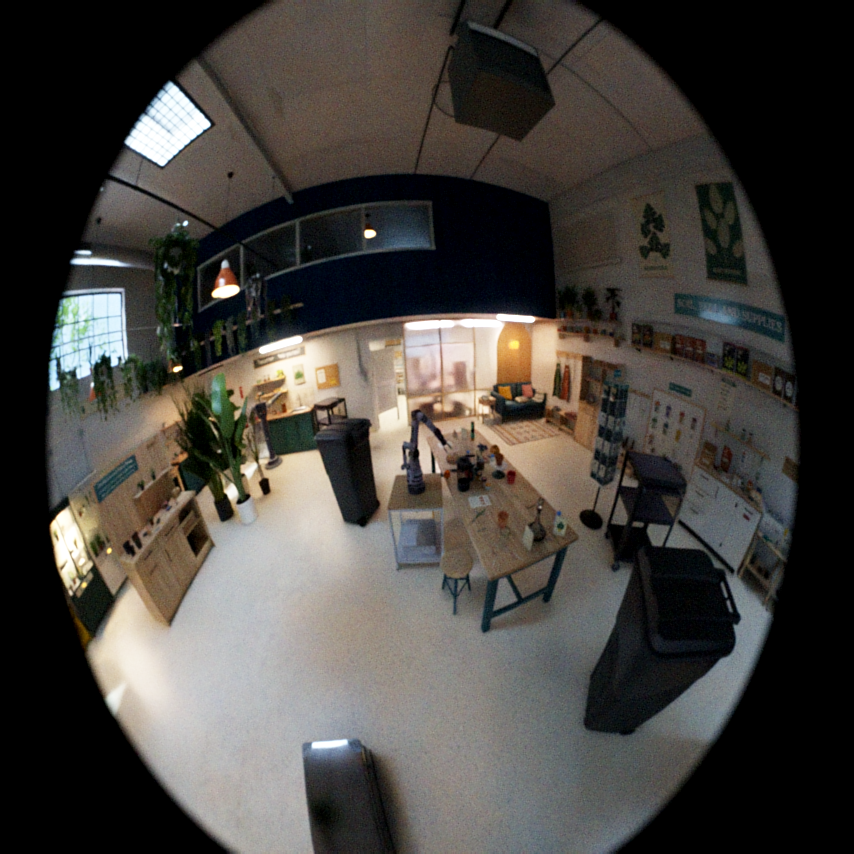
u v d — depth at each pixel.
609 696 0.625
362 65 1.024
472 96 0.891
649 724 0.465
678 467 2.119
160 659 0.751
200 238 2.741
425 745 0.973
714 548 1.099
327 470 2.929
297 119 1.530
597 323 3.805
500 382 6.633
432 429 2.000
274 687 1.184
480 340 10.407
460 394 9.429
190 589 1.715
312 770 0.587
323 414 5.974
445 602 2.052
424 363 10.258
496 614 1.676
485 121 1.148
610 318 3.265
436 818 0.519
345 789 0.538
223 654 1.245
